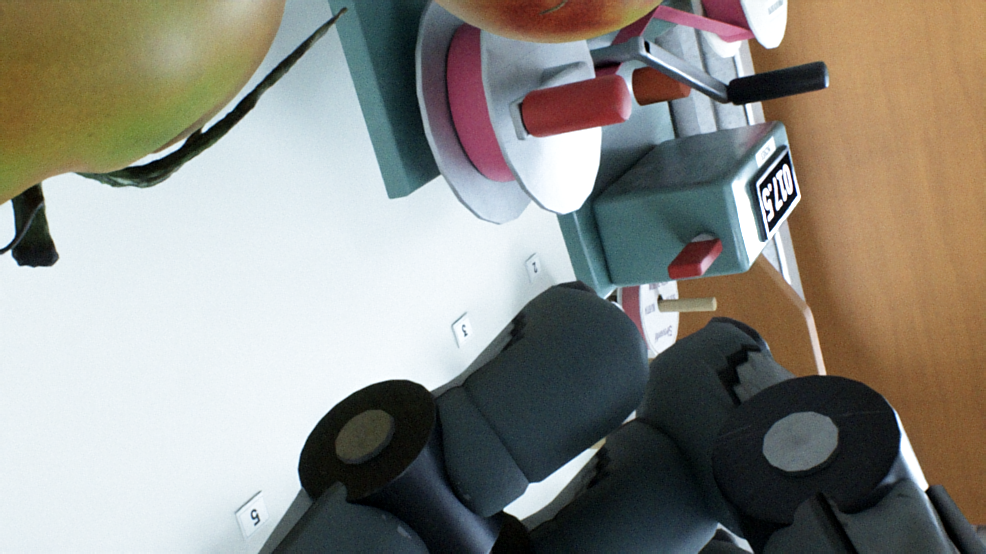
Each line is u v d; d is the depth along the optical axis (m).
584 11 0.258
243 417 0.649
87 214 0.576
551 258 0.979
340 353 0.727
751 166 0.716
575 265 0.713
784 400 0.117
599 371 0.110
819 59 2.211
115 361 0.580
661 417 0.126
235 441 0.642
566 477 0.955
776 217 0.737
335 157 0.746
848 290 2.331
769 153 0.747
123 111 0.123
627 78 0.790
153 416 0.596
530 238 0.952
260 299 0.672
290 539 0.105
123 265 0.591
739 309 1.112
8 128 0.116
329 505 0.106
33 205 0.134
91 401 0.565
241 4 0.129
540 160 0.554
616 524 0.120
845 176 2.262
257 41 0.137
